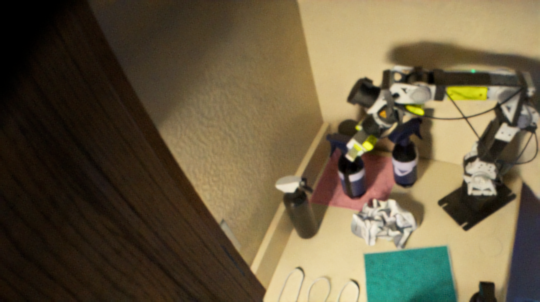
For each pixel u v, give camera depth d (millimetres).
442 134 1143
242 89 730
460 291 1074
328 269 1104
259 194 948
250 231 954
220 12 554
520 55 818
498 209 1168
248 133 814
